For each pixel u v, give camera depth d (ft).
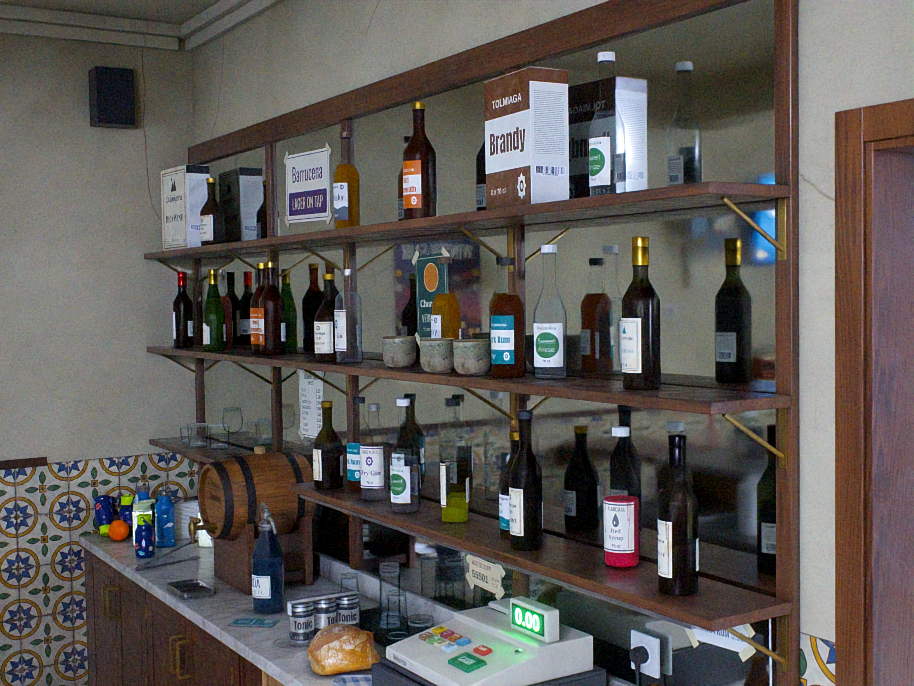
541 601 9.129
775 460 7.007
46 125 14.561
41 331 14.605
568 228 8.648
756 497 7.150
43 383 14.637
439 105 10.141
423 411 10.587
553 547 8.453
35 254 14.537
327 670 9.182
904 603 6.617
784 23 6.757
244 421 14.348
